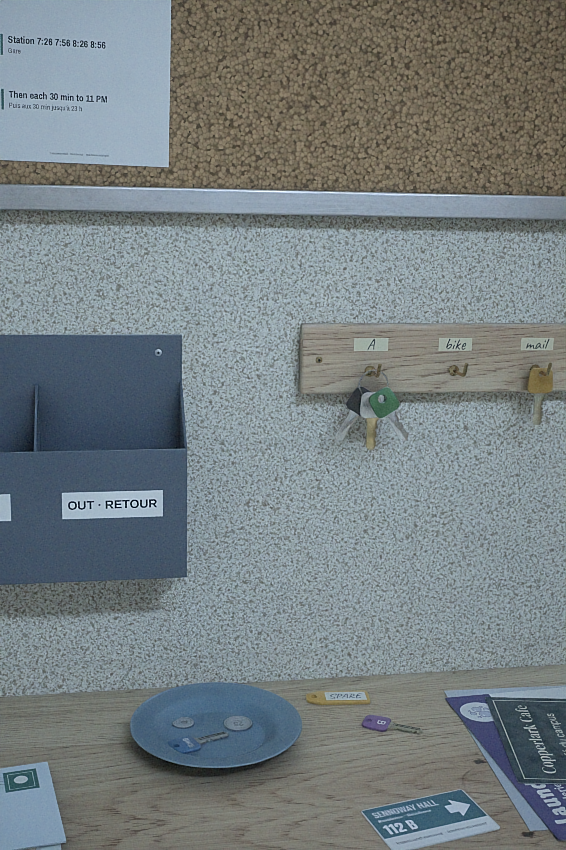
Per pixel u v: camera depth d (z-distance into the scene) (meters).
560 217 0.912
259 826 0.757
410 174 0.887
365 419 0.941
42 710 0.915
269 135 0.861
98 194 0.843
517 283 0.937
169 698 0.906
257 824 0.759
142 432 0.905
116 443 0.903
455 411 0.954
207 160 0.857
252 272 0.895
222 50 0.840
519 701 0.945
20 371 0.876
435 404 0.949
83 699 0.936
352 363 0.911
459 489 0.971
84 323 0.881
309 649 0.982
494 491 0.977
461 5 0.864
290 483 0.942
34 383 0.881
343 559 0.967
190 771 0.825
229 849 0.730
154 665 0.959
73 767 0.827
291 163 0.869
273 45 0.846
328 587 0.971
